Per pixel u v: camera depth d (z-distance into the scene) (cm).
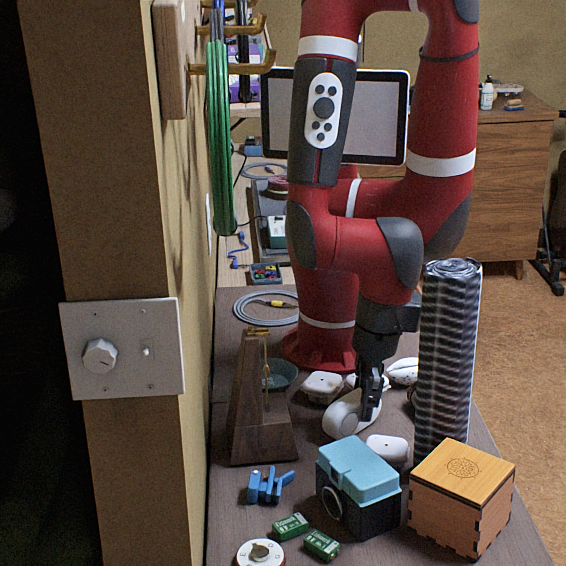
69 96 74.9
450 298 115.7
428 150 131.0
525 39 370.9
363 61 366.1
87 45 73.1
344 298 156.8
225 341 172.2
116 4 71.7
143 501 95.4
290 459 136.4
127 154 77.5
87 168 77.9
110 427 90.8
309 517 124.5
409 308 131.3
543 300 364.2
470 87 126.4
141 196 79.3
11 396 232.4
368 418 138.9
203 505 125.2
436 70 124.4
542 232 411.7
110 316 84.2
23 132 351.3
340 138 125.3
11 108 348.4
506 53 373.0
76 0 71.5
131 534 97.4
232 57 206.7
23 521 129.9
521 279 383.0
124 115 75.9
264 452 134.9
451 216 136.3
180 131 111.2
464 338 118.9
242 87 135.5
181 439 92.0
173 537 98.0
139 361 86.7
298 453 138.2
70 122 75.9
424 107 128.3
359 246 125.3
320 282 154.6
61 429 148.9
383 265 126.4
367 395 134.4
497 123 343.9
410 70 373.9
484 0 362.8
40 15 71.9
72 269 82.3
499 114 342.3
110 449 92.1
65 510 133.6
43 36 72.6
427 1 119.8
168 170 90.0
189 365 107.7
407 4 122.0
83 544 128.9
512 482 119.8
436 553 117.8
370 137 144.8
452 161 131.3
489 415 288.2
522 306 359.6
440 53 122.9
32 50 73.1
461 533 115.8
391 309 130.1
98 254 81.7
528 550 118.2
